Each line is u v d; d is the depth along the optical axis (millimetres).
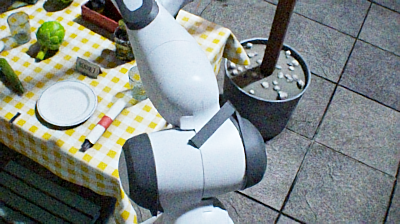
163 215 744
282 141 2444
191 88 662
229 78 2213
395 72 2862
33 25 1722
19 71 1576
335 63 2851
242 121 701
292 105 2246
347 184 2318
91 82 1577
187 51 706
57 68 1601
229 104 697
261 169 690
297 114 2567
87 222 1580
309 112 2585
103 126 1441
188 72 669
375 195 2293
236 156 672
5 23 1716
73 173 1455
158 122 1500
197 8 3037
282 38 2084
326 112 2602
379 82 2790
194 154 657
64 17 1764
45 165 1504
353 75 2803
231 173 672
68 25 1739
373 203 2263
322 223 2171
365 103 2671
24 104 1492
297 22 3054
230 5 3090
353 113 2613
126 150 661
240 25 2974
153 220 887
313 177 2325
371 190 2309
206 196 688
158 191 656
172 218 702
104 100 1535
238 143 679
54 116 1466
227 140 675
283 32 2055
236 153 673
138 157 647
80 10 1797
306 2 3199
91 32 1726
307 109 2597
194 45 734
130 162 648
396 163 2428
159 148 656
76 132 1446
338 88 2721
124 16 775
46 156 1464
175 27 757
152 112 1525
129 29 767
